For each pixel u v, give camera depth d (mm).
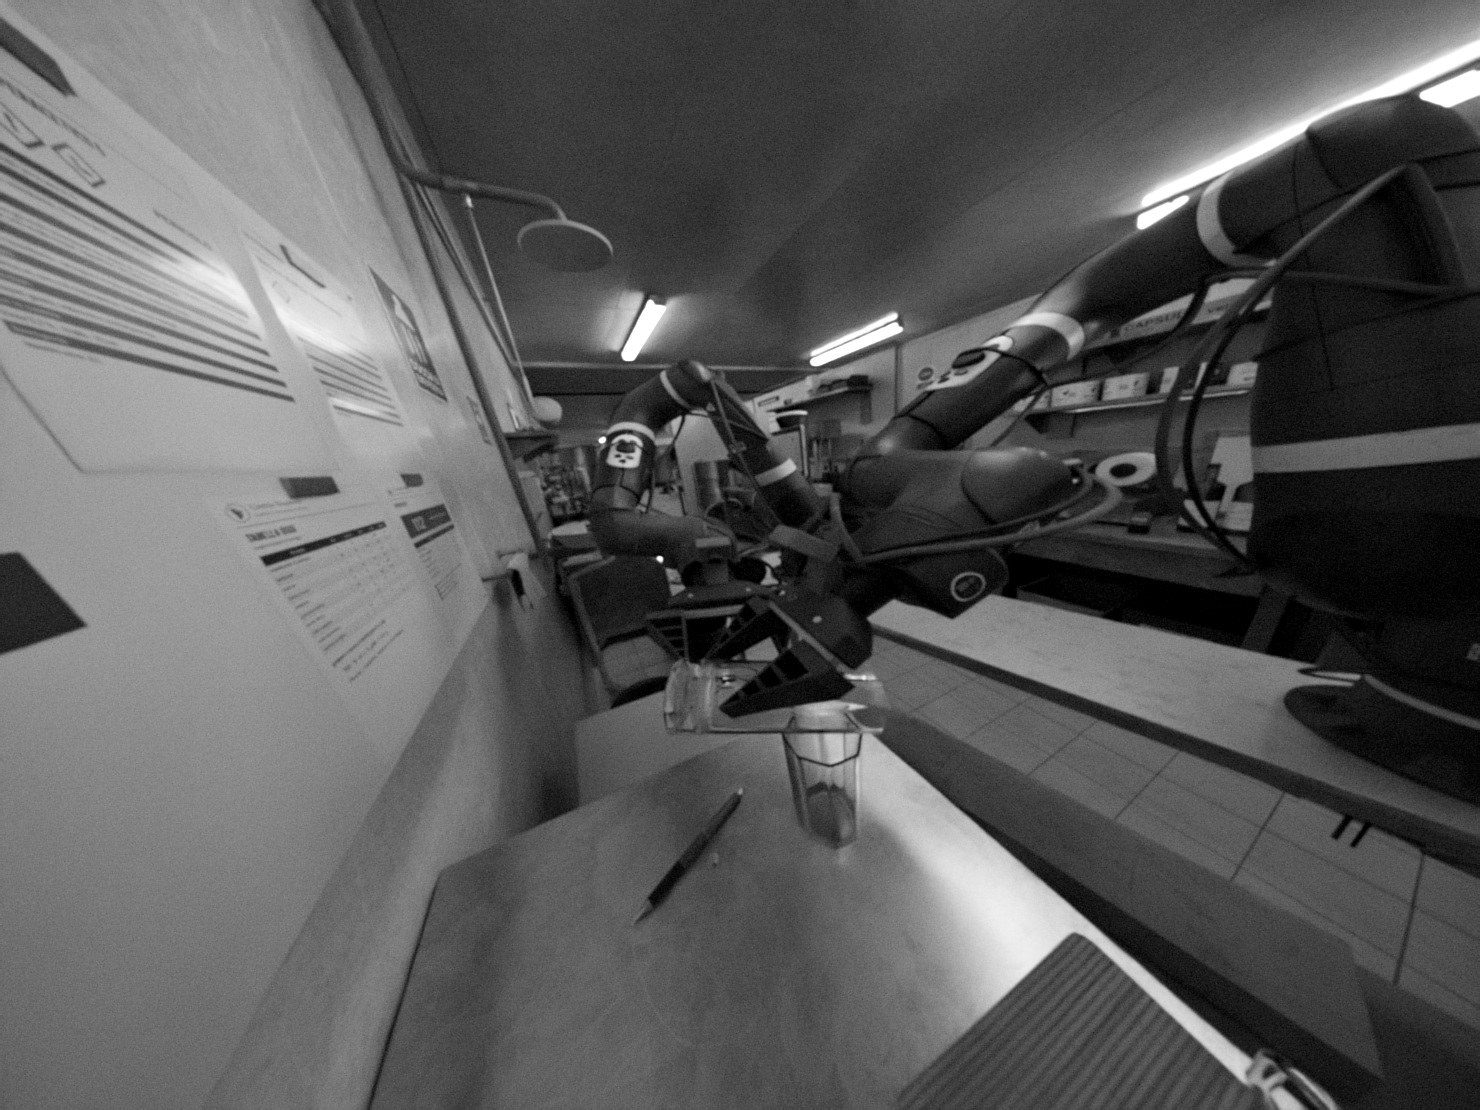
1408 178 218
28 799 120
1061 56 1192
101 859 131
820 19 1030
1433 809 320
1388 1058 480
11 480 138
